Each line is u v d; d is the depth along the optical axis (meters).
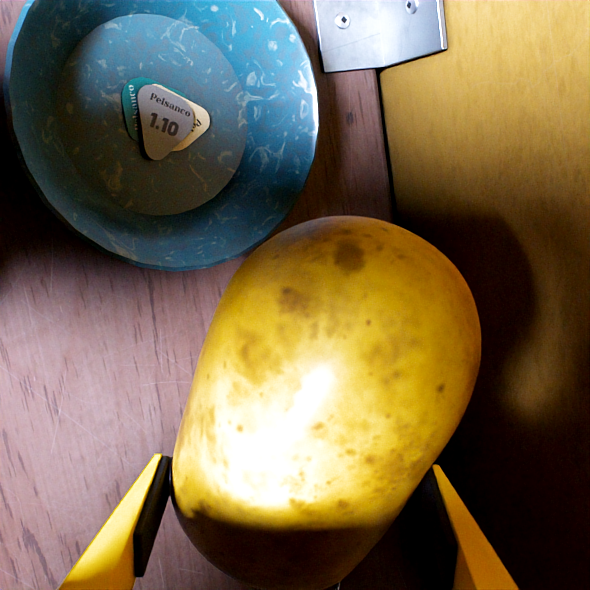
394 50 0.294
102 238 0.228
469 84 0.267
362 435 0.140
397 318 0.141
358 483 0.144
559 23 0.226
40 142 0.223
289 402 0.138
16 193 0.239
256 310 0.147
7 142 0.235
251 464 0.142
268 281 0.148
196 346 0.277
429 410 0.143
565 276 0.248
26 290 0.244
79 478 0.260
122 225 0.242
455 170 0.285
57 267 0.248
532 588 0.304
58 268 0.248
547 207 0.248
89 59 0.240
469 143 0.274
